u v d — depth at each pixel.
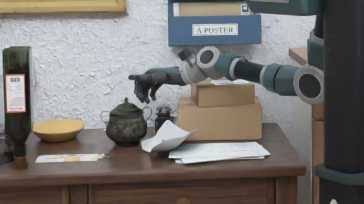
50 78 1.896
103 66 1.907
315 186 1.691
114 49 1.906
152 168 1.526
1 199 1.507
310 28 1.951
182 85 1.740
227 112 1.750
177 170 1.514
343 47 1.164
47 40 1.889
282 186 1.557
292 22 1.945
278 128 1.871
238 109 1.750
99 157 1.612
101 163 1.568
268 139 1.759
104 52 1.904
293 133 1.937
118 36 1.905
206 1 1.908
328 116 1.196
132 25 1.906
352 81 1.161
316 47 1.464
